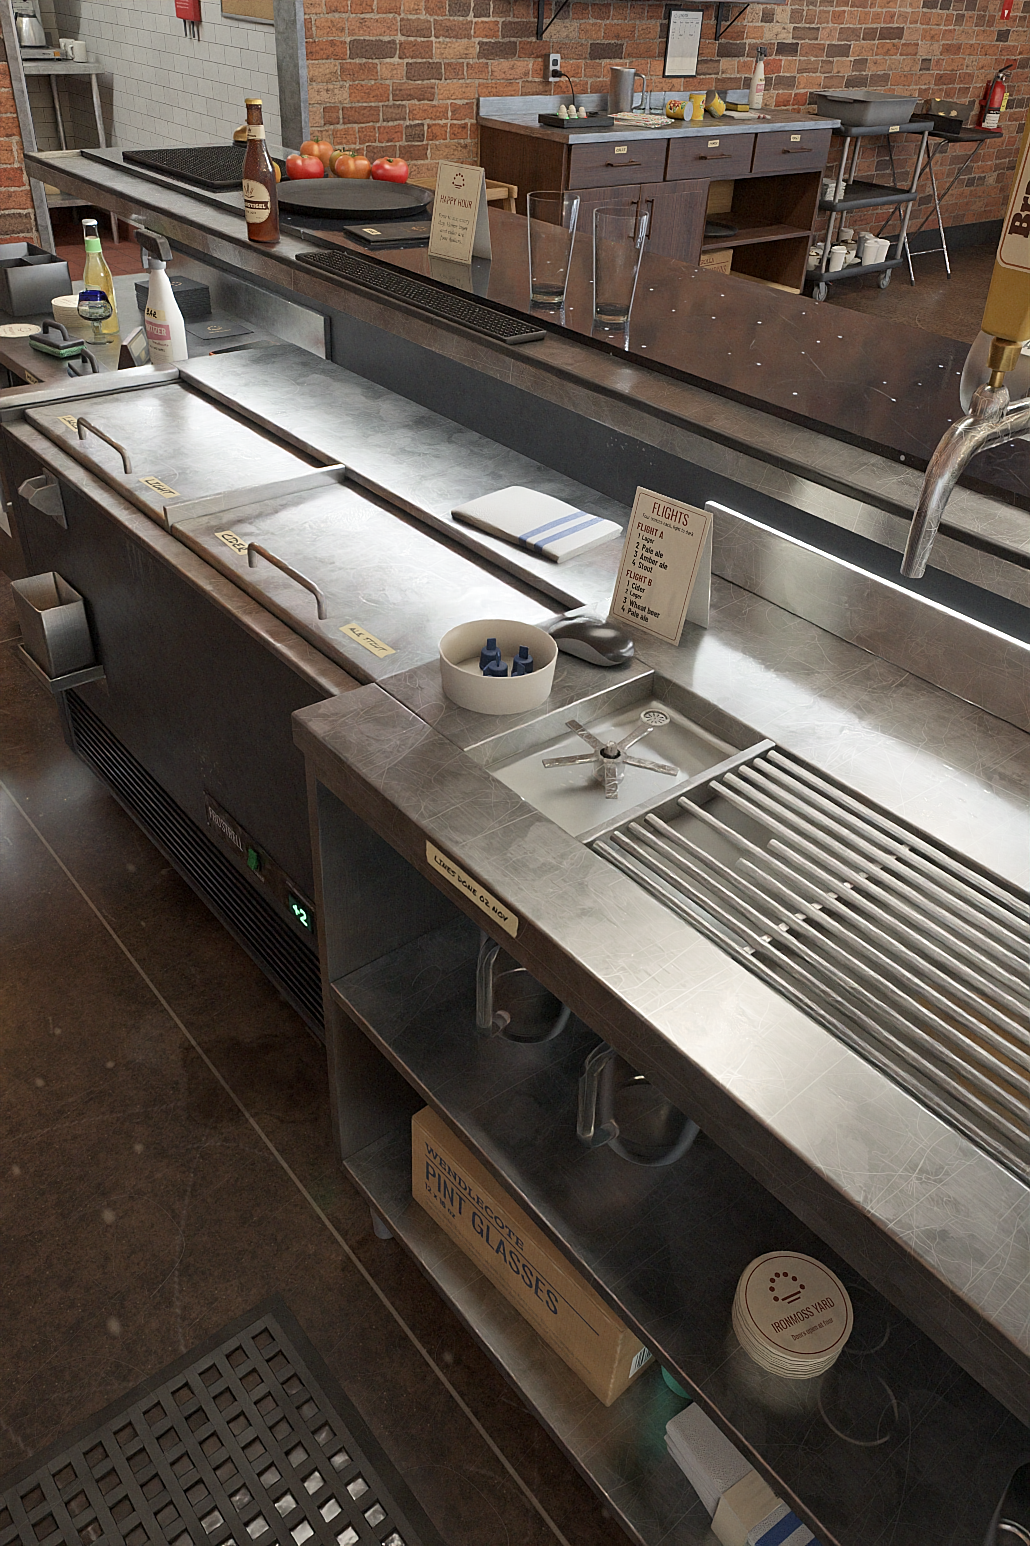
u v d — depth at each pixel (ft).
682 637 4.235
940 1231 2.289
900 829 3.368
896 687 4.018
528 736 3.746
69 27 20.980
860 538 5.171
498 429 6.923
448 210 6.545
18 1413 4.678
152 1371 4.841
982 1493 3.040
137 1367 4.851
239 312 8.795
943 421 4.692
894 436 4.510
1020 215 2.329
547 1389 4.307
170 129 19.383
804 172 19.060
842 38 20.293
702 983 2.809
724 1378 3.252
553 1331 4.358
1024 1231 2.298
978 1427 3.178
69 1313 5.024
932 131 20.662
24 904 7.090
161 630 5.693
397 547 5.371
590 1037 4.248
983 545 3.750
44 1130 5.776
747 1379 3.253
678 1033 2.675
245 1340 4.937
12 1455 4.549
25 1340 4.919
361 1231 5.414
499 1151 3.826
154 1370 4.845
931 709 3.910
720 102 17.391
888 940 2.980
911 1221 2.304
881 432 4.541
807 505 4.246
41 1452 4.551
